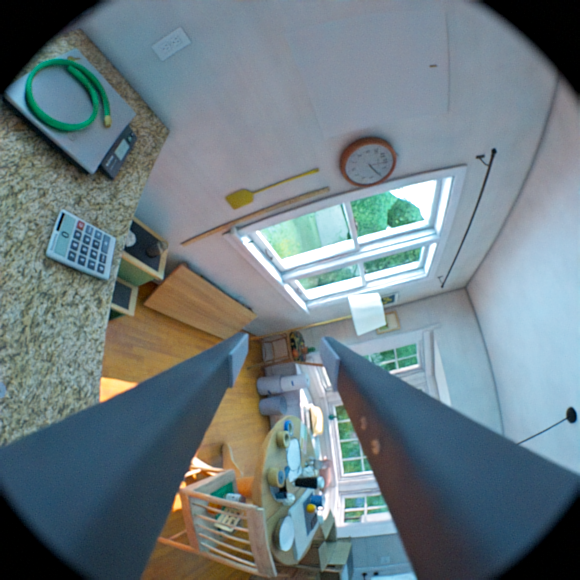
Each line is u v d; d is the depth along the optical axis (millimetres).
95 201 420
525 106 577
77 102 307
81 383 321
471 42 406
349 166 988
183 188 1017
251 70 591
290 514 1071
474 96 624
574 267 776
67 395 286
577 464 583
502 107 630
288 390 2712
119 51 396
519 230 1268
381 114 773
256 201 1171
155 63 486
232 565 646
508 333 1706
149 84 548
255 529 682
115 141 453
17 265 238
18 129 201
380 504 5029
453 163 983
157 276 1137
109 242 435
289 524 988
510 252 1465
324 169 1031
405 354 8048
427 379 2772
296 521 1088
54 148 300
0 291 203
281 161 970
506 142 802
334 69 606
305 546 1059
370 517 2969
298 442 1532
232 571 1195
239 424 2202
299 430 1627
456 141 858
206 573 989
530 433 1271
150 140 626
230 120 759
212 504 926
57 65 216
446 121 768
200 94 639
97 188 426
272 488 1036
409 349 7989
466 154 920
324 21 440
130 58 436
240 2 360
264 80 632
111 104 413
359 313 2057
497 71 479
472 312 2427
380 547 1734
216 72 575
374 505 5081
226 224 1280
